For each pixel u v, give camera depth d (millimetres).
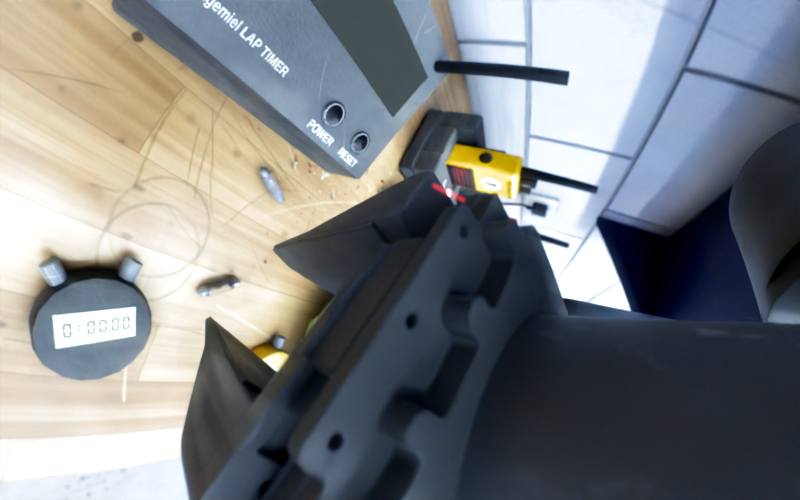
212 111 148
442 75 222
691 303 381
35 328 84
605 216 618
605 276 931
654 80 284
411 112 226
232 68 118
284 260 124
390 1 148
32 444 91
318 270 110
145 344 134
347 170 218
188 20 92
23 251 85
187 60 119
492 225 57
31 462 90
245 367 60
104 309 111
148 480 965
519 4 291
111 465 134
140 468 926
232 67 118
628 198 518
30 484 528
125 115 109
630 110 345
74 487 669
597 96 356
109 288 112
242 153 174
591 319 51
